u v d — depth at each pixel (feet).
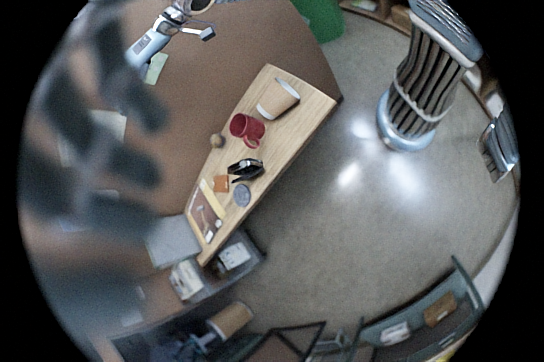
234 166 1.647
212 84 1.535
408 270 2.779
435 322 1.049
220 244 2.391
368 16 2.487
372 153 3.474
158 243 2.166
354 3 2.376
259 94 1.779
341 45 3.458
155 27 0.424
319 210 4.392
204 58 1.216
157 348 12.715
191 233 2.771
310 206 4.545
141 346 8.773
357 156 3.713
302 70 2.148
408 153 2.811
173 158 1.959
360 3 2.247
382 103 2.587
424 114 1.251
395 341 1.724
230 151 2.093
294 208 4.843
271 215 5.339
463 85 1.195
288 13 1.163
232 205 2.122
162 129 0.170
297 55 1.837
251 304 6.276
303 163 4.605
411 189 2.893
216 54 1.256
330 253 4.211
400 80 1.270
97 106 0.737
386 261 3.228
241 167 1.616
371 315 3.236
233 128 1.687
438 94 0.798
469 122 1.416
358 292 3.626
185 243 2.538
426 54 0.559
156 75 1.019
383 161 3.318
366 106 3.418
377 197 3.452
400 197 3.081
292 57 1.828
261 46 1.453
